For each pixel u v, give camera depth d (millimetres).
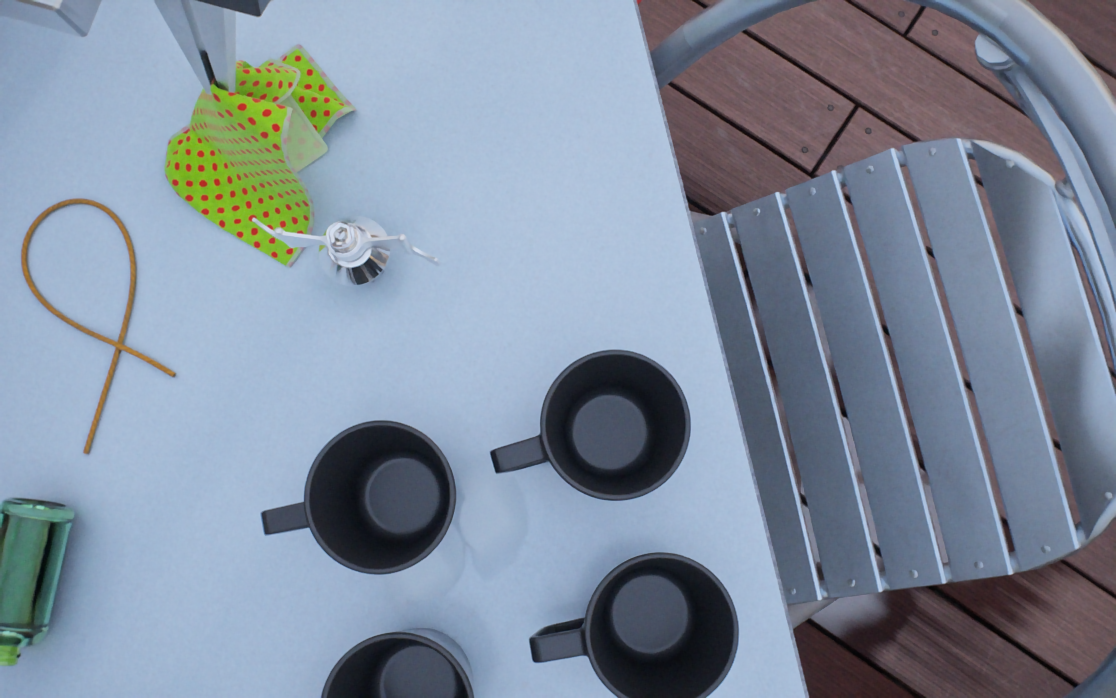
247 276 680
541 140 697
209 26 525
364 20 711
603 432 657
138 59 705
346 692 582
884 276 919
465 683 551
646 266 683
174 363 670
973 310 867
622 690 555
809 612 1149
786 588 967
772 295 984
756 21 680
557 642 570
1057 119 602
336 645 640
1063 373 816
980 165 854
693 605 636
